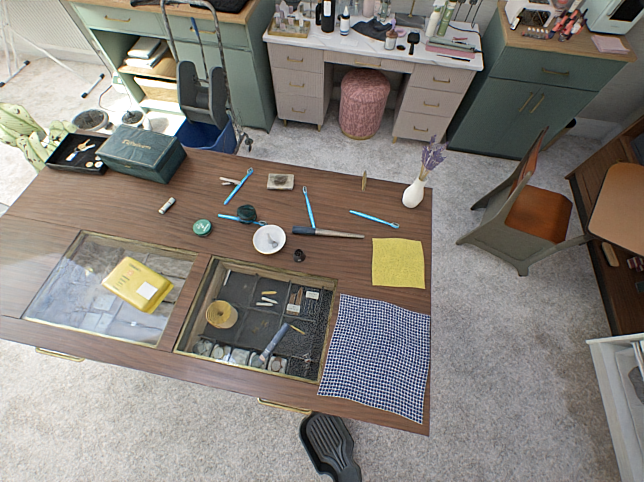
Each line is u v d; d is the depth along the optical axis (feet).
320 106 7.026
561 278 6.070
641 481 4.260
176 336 2.584
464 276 6.039
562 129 7.068
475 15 5.574
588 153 7.840
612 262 5.804
